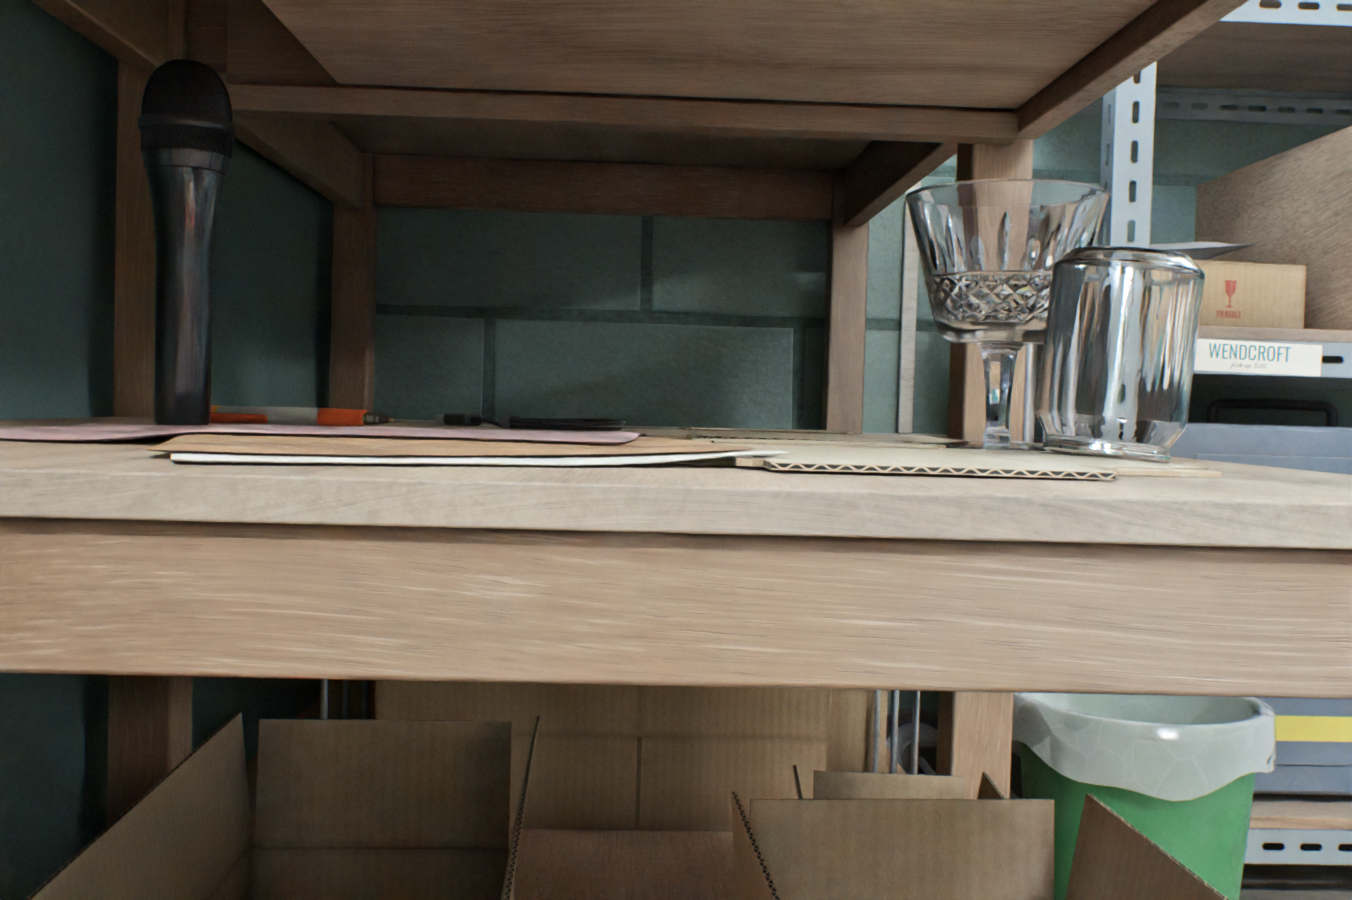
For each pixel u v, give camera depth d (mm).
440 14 693
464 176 1522
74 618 314
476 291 1607
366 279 1513
